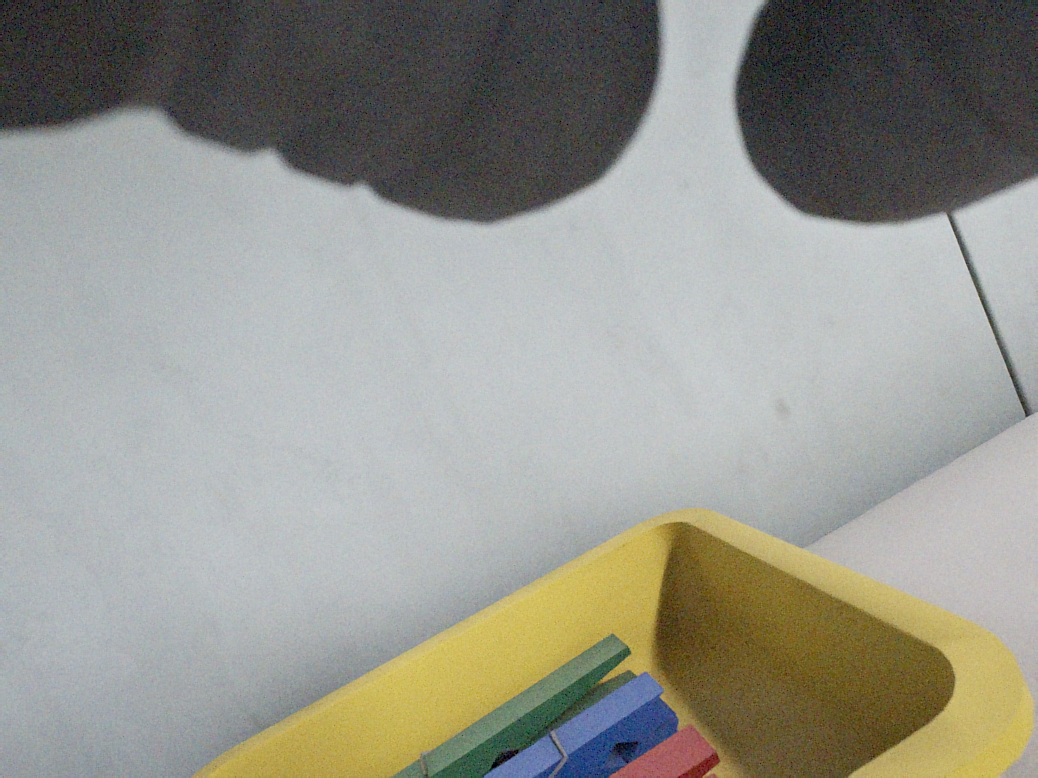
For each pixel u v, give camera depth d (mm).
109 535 181
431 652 174
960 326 228
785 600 135
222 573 187
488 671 175
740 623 161
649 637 180
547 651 177
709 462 213
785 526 218
